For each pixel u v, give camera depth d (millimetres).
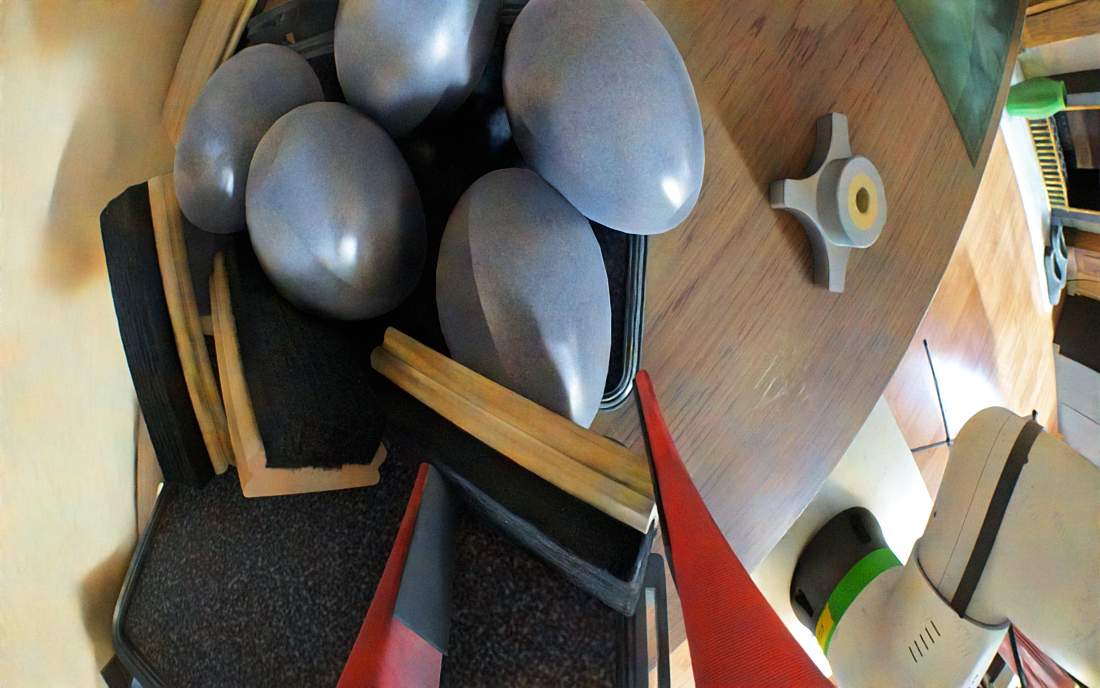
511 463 99
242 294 101
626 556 82
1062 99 366
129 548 264
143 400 101
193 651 88
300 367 98
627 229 117
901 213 162
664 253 176
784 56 153
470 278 105
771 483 195
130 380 213
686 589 53
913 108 149
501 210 107
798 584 392
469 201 112
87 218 118
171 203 96
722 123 163
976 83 135
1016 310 817
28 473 90
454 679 104
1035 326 813
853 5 142
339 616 112
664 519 64
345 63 100
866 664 250
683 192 105
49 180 76
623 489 86
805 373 182
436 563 92
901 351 176
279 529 128
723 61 157
